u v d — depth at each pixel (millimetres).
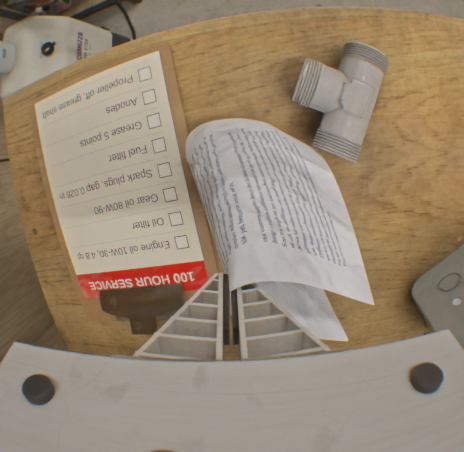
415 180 231
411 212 239
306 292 198
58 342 859
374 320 271
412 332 269
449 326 178
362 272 152
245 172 158
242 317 94
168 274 283
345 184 242
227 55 227
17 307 815
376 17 197
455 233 236
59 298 320
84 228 283
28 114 264
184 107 244
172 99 240
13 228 848
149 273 286
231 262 119
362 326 274
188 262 277
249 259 114
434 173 226
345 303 270
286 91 229
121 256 285
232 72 231
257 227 126
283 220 136
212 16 1001
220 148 183
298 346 87
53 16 651
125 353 325
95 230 282
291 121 235
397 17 193
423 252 246
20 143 274
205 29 223
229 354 303
